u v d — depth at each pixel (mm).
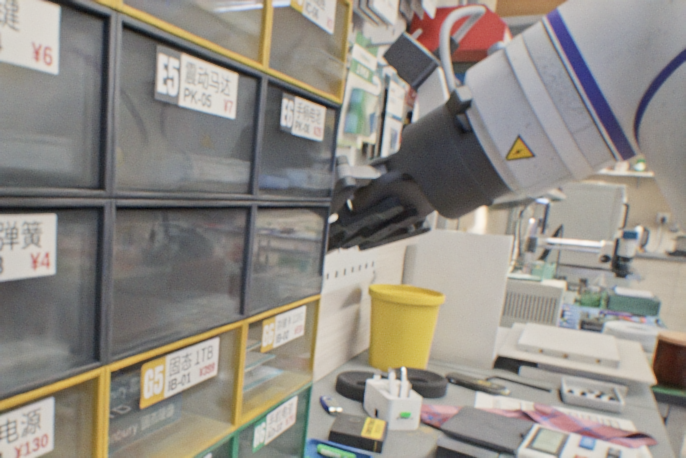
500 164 367
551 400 961
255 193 307
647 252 5097
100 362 223
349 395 900
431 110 419
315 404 873
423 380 977
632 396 1009
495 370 1109
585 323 2020
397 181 405
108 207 212
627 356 1143
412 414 796
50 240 194
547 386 1033
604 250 2070
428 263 1140
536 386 1014
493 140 356
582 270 3017
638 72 303
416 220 445
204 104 256
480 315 1104
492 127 355
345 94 681
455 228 1888
